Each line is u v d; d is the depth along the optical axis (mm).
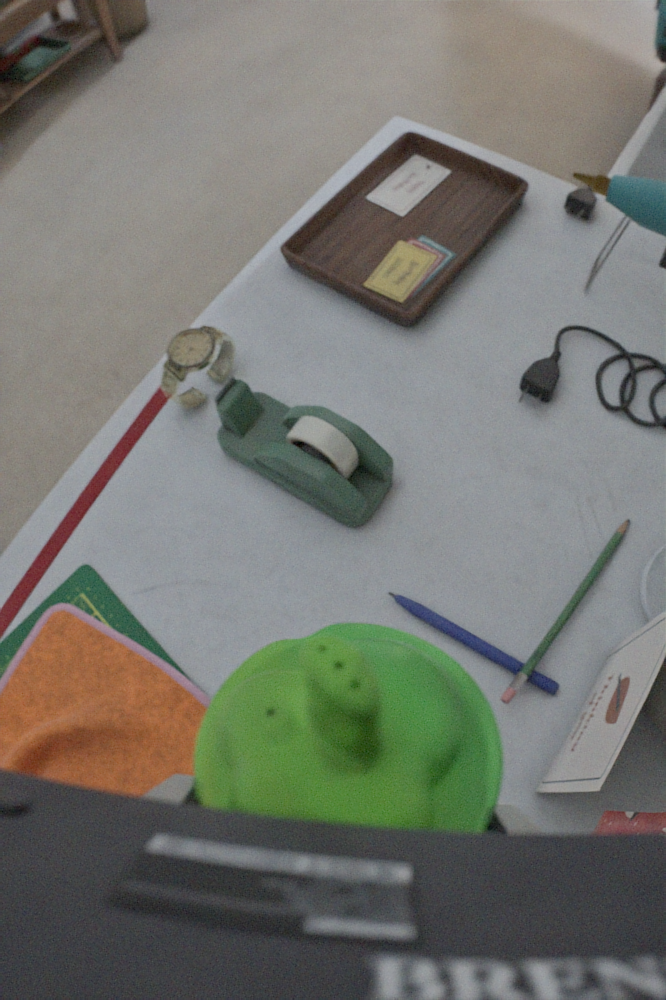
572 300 611
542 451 554
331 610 517
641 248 632
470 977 60
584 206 634
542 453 554
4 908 62
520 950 65
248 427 558
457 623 506
